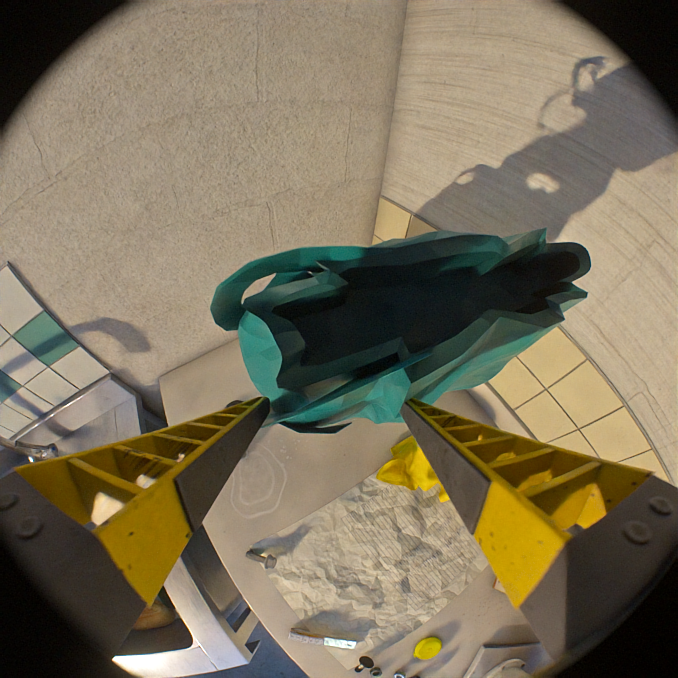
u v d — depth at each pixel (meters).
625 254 0.146
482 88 0.182
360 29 0.170
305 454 0.392
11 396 0.175
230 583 0.359
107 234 0.216
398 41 0.201
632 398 0.176
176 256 0.316
